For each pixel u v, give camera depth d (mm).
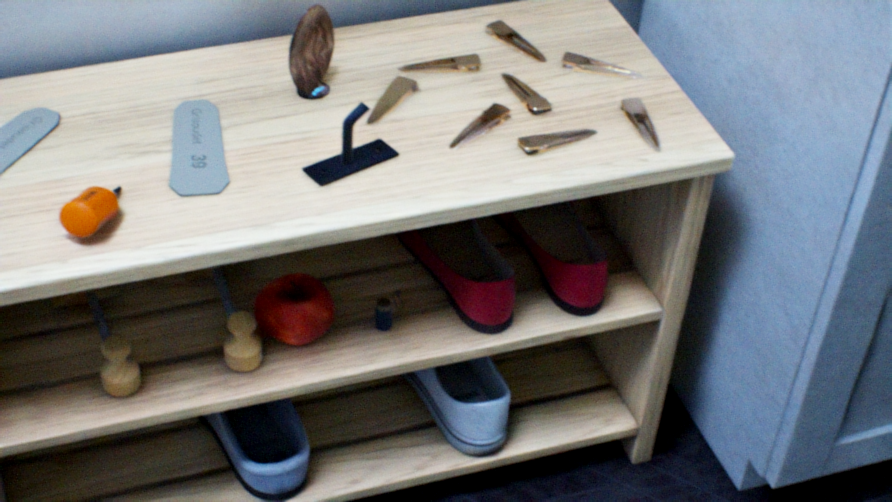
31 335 1449
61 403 1378
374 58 1443
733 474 1656
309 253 1541
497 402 1542
